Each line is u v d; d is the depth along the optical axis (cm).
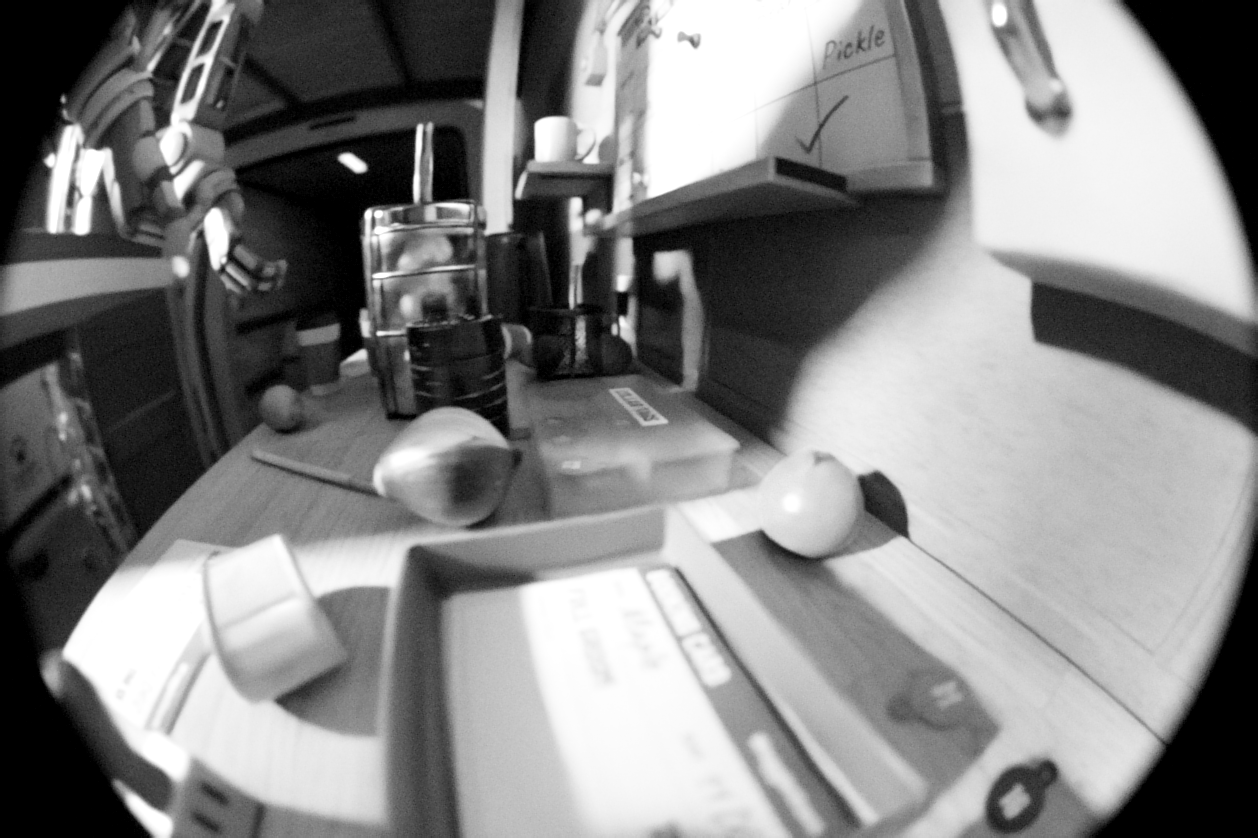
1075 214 5.2
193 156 19.2
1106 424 8.3
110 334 67.5
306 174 182.8
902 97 13.6
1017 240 7.3
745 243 33.3
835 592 16.3
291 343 208.5
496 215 90.8
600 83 65.6
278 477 24.5
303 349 41.4
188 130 17.0
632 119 49.9
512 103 79.8
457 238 33.6
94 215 14.2
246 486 22.5
